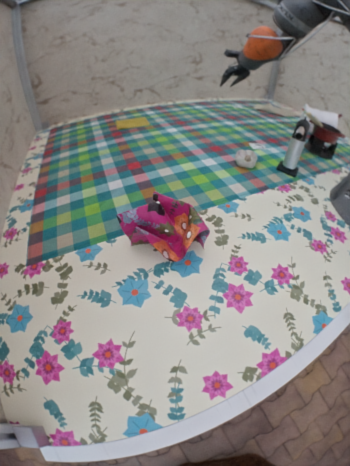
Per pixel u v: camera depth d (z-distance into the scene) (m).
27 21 0.478
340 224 0.431
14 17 0.404
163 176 0.553
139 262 0.367
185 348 0.264
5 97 0.508
